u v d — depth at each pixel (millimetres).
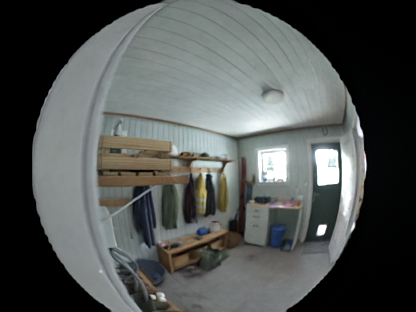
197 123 2522
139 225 1791
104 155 286
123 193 1817
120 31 84
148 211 1875
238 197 3520
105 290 68
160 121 2243
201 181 2573
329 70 418
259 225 2572
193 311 901
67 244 59
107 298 61
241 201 3376
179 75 1129
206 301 1119
